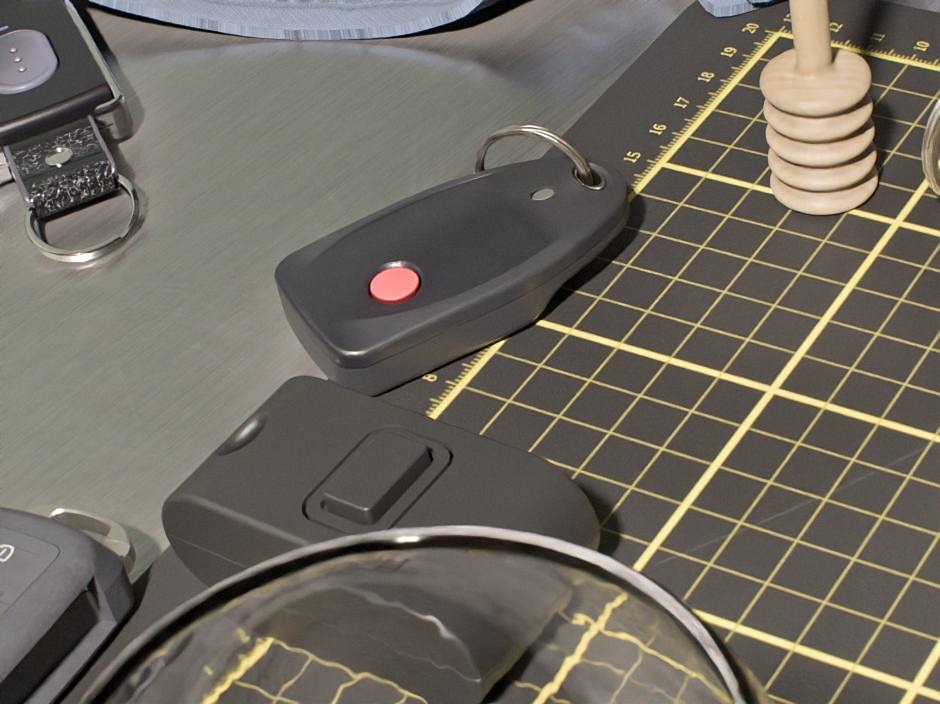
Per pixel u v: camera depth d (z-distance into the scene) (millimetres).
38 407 402
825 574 336
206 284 423
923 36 446
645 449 364
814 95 389
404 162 444
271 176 447
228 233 434
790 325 383
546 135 399
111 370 407
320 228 431
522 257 387
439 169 440
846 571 336
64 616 343
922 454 353
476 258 388
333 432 345
